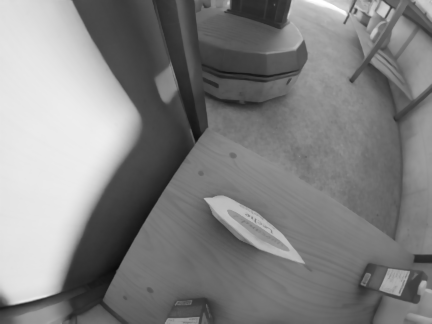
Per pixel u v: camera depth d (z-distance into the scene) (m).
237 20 0.490
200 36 0.438
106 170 0.241
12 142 0.067
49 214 0.141
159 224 0.311
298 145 0.590
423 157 0.386
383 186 0.526
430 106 0.333
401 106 0.639
